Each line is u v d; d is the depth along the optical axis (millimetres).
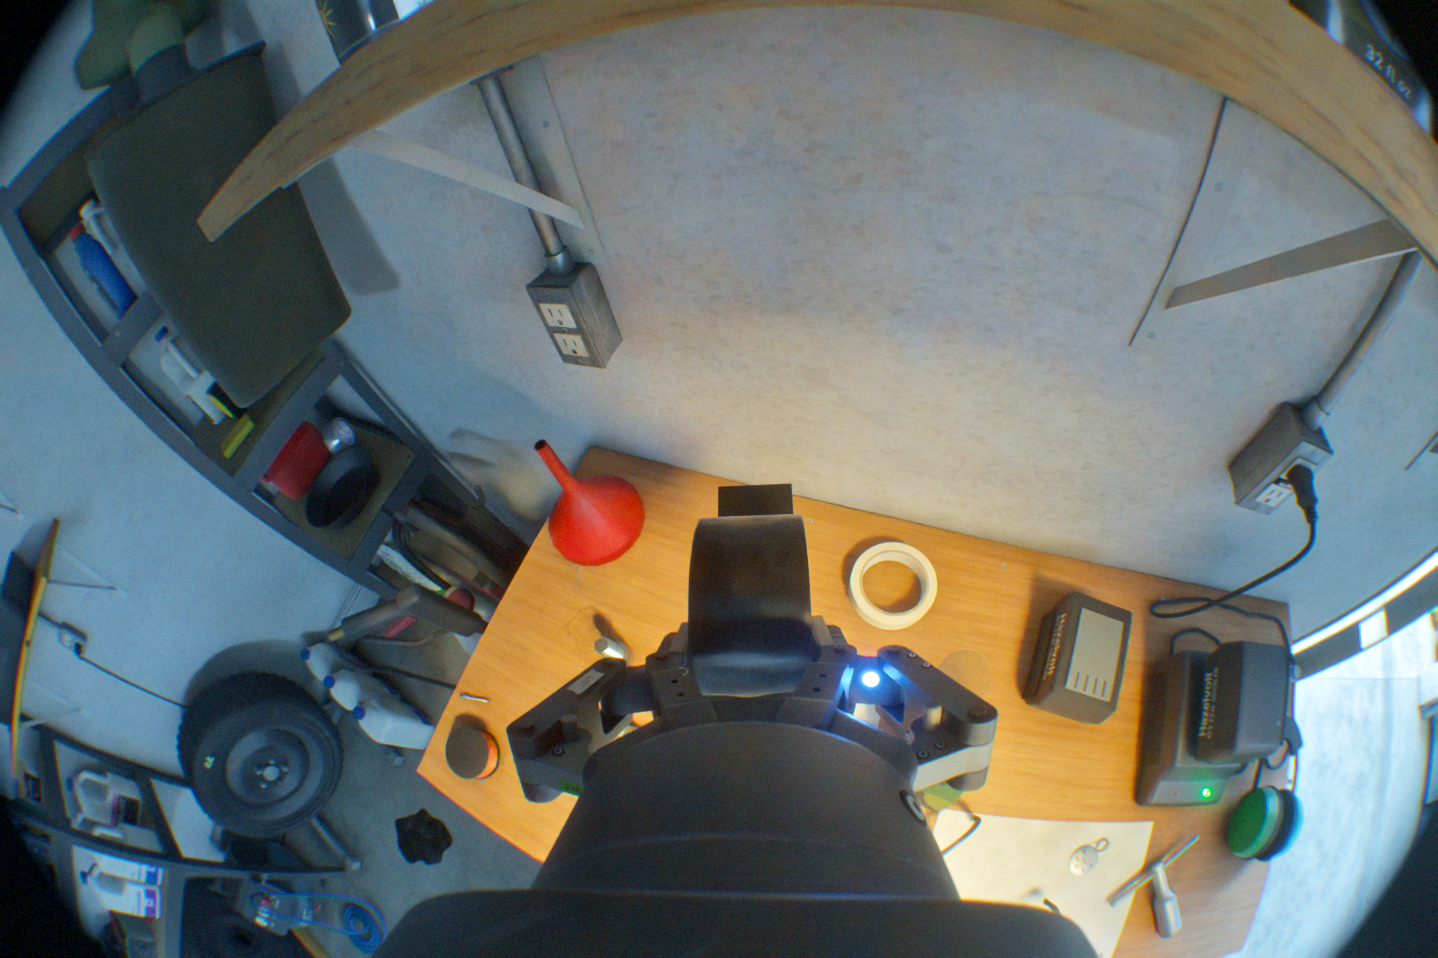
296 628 1201
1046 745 374
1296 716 630
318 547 807
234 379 335
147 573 646
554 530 599
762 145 265
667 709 110
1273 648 228
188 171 196
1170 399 272
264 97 238
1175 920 160
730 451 593
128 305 339
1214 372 231
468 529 848
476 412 804
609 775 68
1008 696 419
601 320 439
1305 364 167
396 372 807
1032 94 170
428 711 1277
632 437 657
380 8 88
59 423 340
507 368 627
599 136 293
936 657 464
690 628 174
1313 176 84
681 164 296
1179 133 136
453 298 529
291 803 848
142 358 590
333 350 771
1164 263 201
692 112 259
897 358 374
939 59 178
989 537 534
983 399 369
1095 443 347
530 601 578
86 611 406
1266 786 195
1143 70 122
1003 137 199
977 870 311
